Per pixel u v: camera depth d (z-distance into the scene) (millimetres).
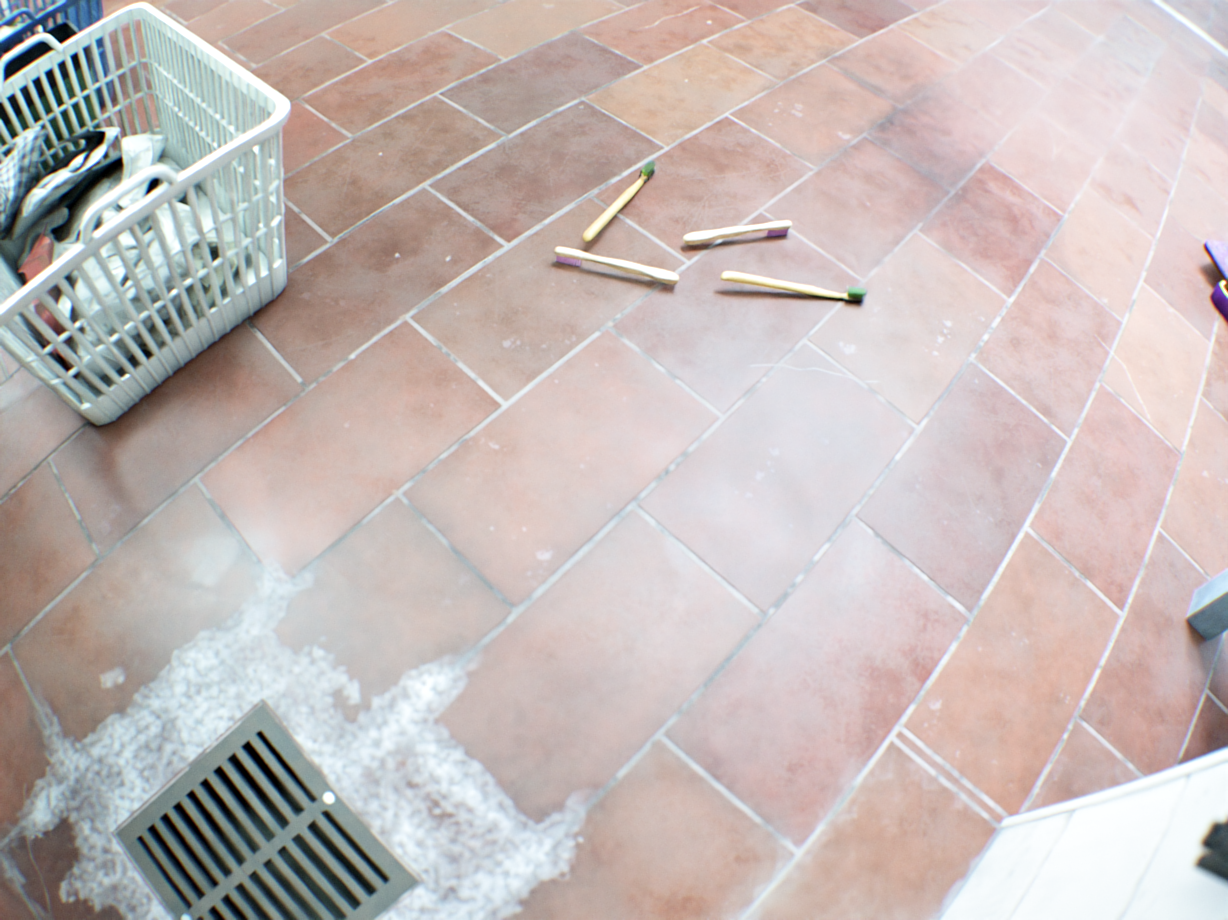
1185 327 1028
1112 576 784
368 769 638
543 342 895
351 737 651
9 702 612
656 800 645
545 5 1323
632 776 655
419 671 691
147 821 580
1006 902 501
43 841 544
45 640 655
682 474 818
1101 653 733
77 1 914
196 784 608
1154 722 688
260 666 675
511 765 653
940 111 1247
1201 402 945
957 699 705
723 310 939
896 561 781
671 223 1013
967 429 877
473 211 1001
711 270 972
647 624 732
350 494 778
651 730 679
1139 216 1174
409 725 663
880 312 961
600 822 631
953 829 634
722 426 852
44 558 702
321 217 984
